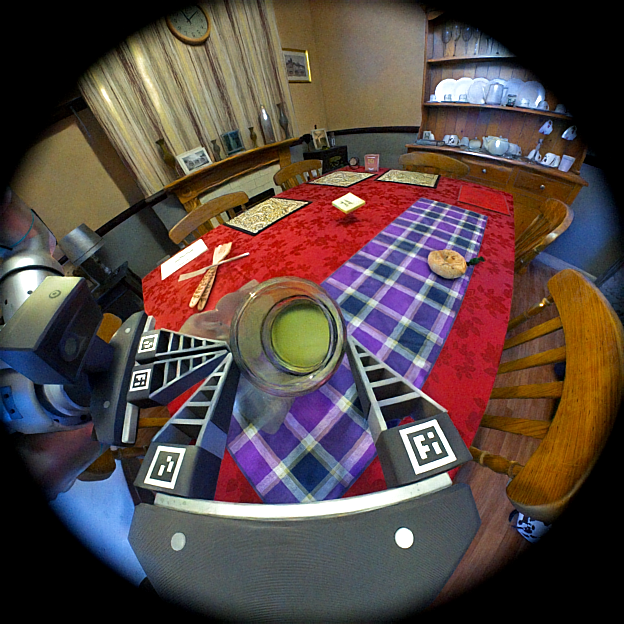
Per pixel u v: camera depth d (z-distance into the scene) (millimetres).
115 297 978
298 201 753
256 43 701
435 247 406
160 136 751
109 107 486
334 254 453
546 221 403
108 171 811
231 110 924
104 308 942
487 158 831
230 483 187
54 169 557
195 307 428
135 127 632
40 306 60
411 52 801
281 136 1283
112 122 538
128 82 471
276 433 224
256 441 221
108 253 1064
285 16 795
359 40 913
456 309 289
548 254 1061
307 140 1796
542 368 685
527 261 379
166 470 56
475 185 672
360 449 195
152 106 624
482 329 254
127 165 714
